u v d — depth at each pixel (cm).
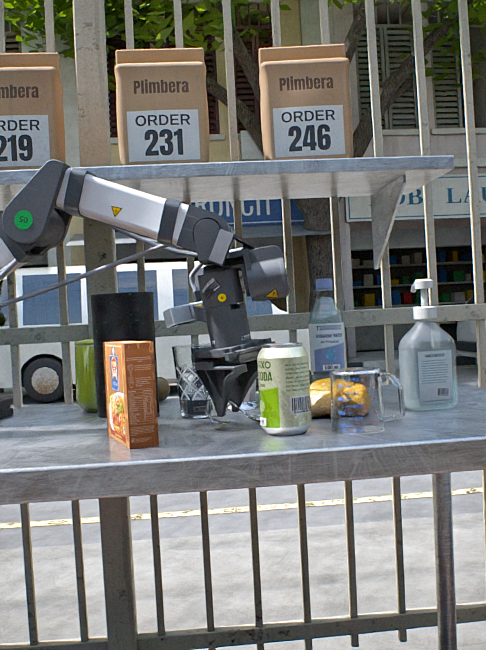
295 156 127.5
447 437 81.3
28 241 95.0
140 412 85.1
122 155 124.7
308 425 89.2
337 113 127.3
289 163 120.8
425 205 152.3
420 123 152.3
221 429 96.3
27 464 78.2
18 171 116.9
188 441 88.1
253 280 93.8
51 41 144.8
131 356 84.7
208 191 133.6
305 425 88.6
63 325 145.0
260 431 92.9
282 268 93.5
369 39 150.7
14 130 122.7
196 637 147.5
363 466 79.4
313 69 127.3
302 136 127.3
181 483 77.6
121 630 144.6
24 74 123.1
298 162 120.9
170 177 119.2
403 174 126.3
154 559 147.3
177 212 94.0
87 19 143.3
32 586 145.2
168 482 77.5
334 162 121.5
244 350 92.7
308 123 127.2
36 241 96.2
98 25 143.5
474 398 113.9
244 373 99.0
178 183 124.2
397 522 151.7
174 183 124.0
